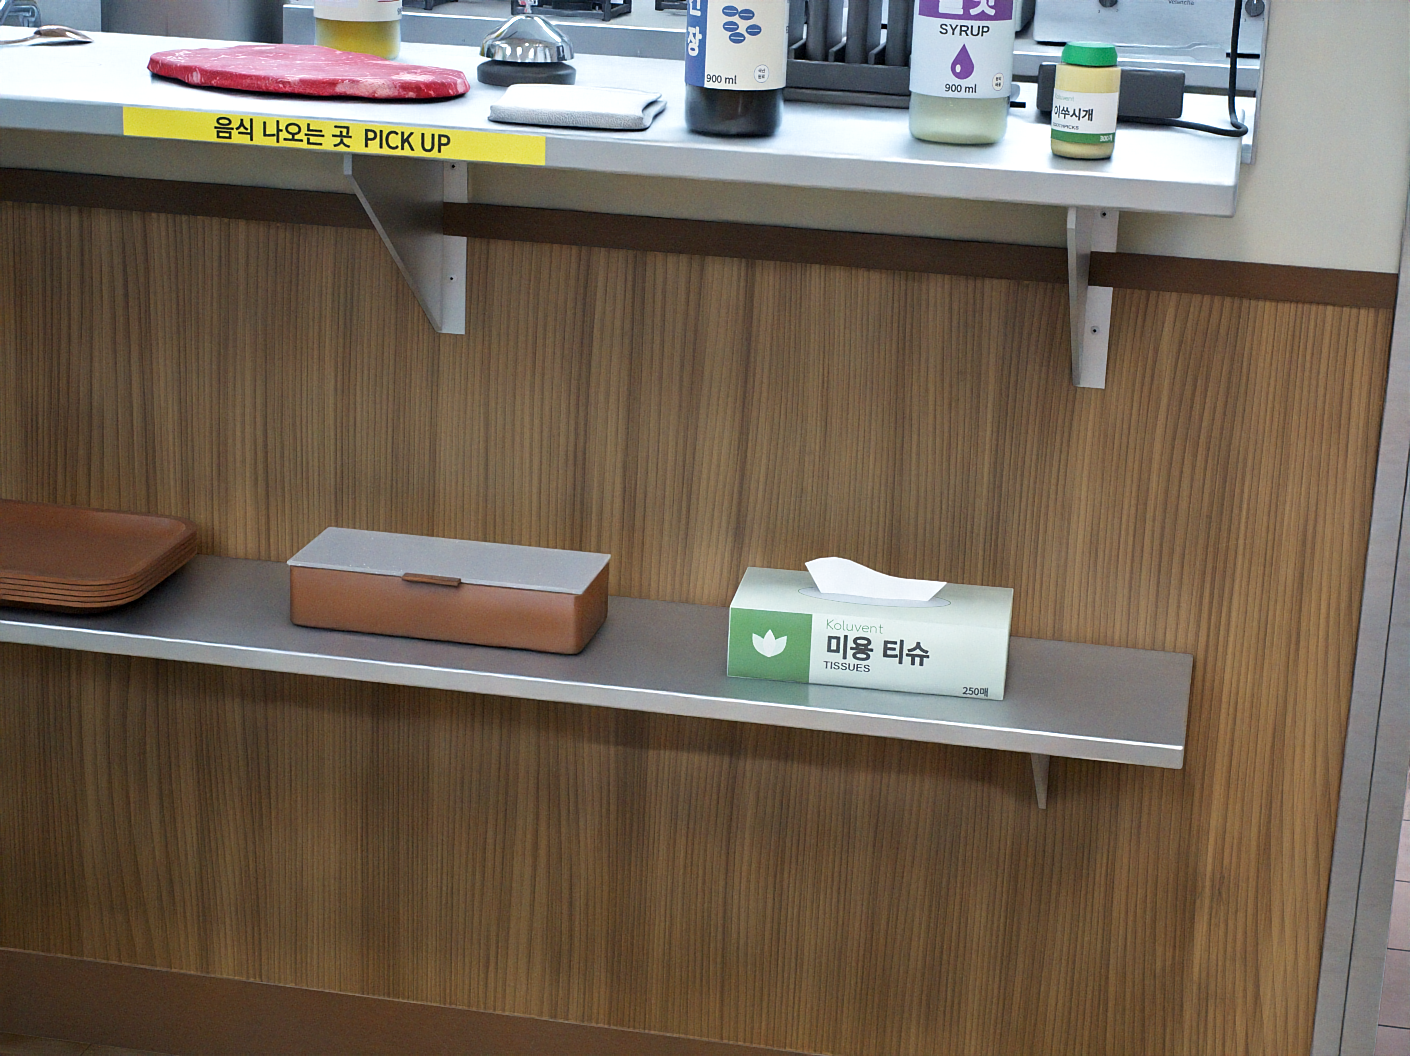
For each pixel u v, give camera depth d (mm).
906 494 2427
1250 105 2780
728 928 2573
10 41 2459
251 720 2613
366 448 2515
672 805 2551
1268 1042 2498
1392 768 2397
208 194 2477
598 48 4875
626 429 2462
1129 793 2461
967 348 2381
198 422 2541
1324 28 2254
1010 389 2383
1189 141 2193
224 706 2614
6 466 2592
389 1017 2666
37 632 2363
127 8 5163
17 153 2507
